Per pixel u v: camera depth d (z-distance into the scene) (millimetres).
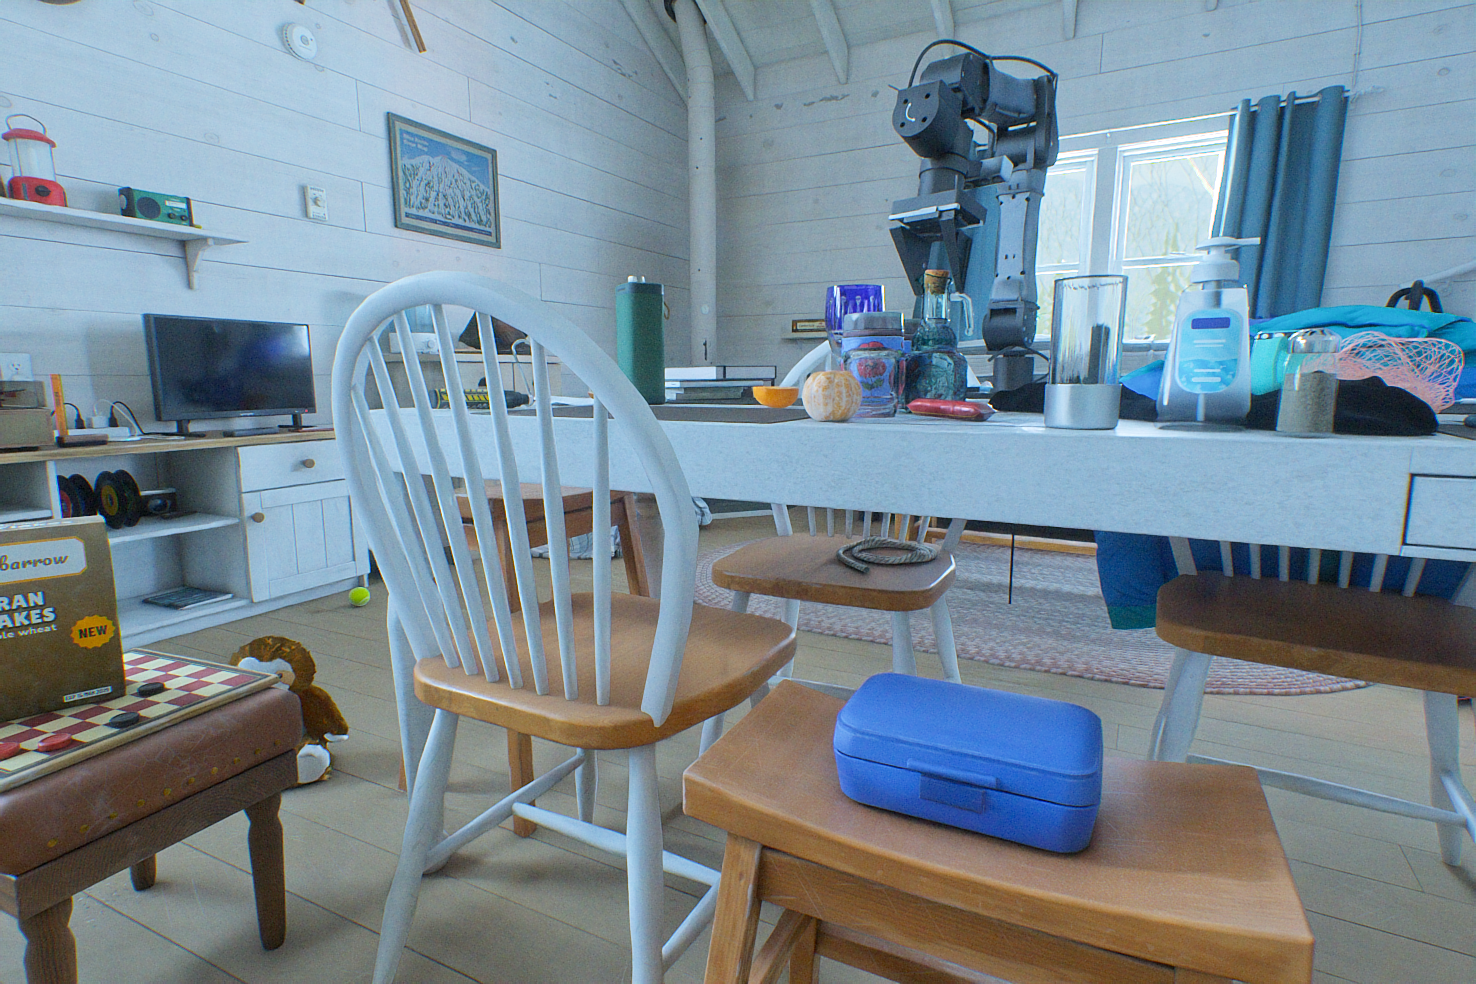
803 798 678
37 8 2378
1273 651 1054
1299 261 3952
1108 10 4266
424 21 3537
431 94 3590
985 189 4621
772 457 843
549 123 4268
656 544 1795
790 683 889
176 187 2712
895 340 995
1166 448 669
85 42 2478
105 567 1031
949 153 997
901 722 658
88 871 900
